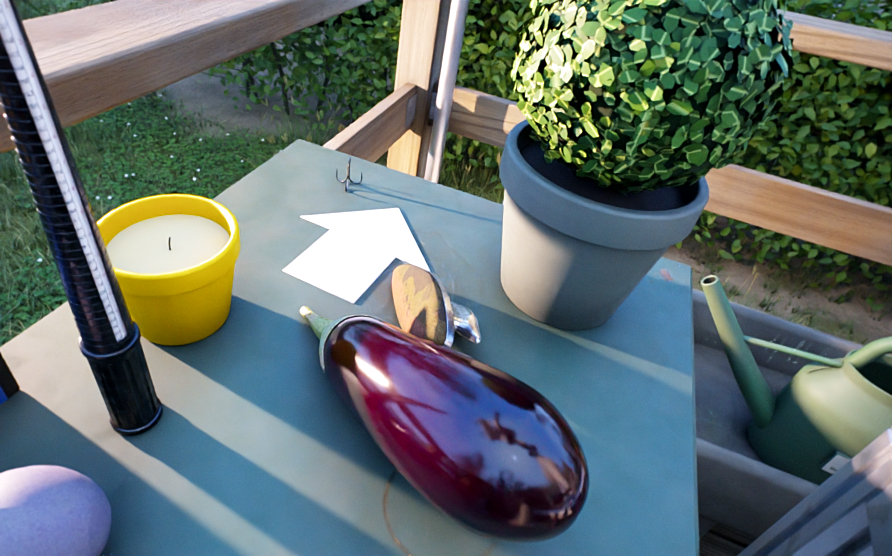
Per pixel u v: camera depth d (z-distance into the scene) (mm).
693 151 299
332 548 279
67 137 2820
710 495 790
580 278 382
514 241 407
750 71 276
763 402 855
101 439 307
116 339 267
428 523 296
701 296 1027
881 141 2359
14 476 233
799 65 2134
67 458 296
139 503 283
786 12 792
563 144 336
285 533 281
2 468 288
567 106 308
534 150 421
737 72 290
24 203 2387
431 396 259
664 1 268
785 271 2718
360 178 567
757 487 747
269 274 434
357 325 329
